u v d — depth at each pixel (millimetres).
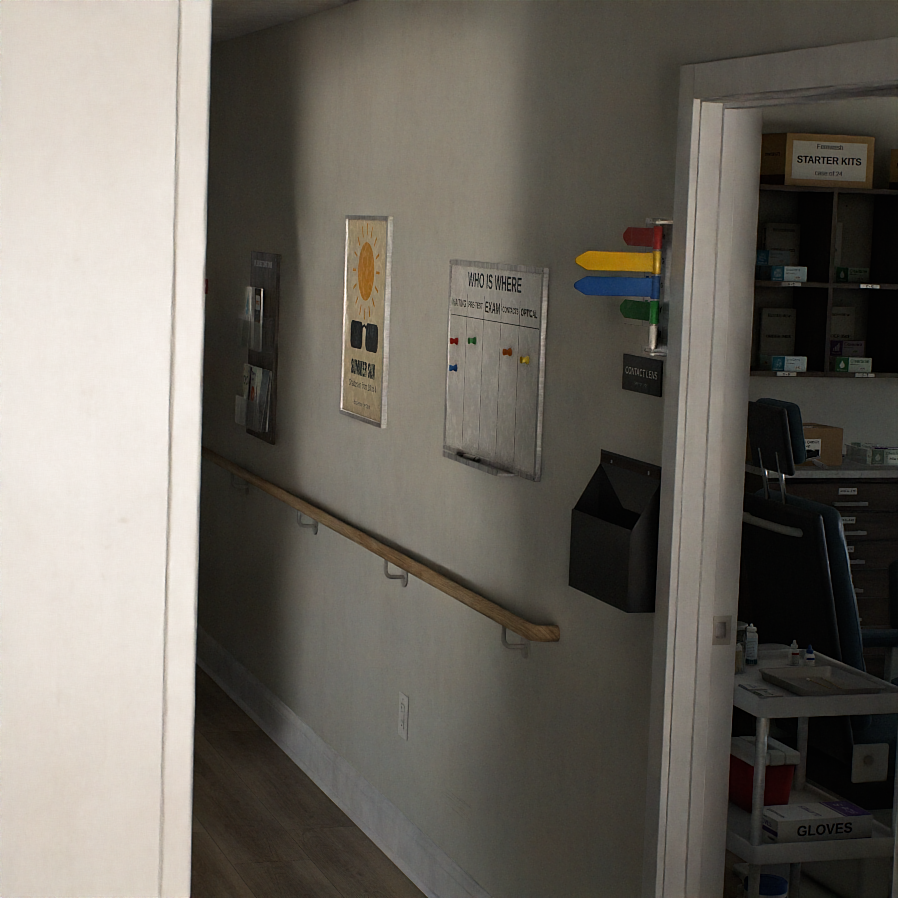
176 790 1089
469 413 5565
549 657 5051
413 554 6056
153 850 1084
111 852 1077
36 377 1040
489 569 5450
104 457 1054
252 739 7500
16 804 1060
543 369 5079
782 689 4911
